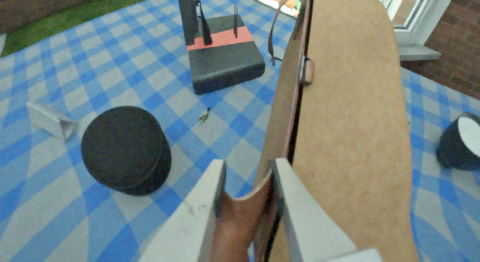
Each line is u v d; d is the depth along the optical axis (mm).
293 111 129
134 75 574
